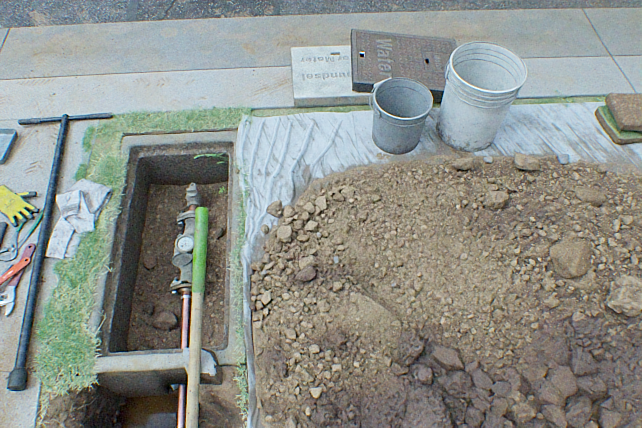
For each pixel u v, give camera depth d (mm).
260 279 1816
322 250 1818
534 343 1507
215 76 2423
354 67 2308
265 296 1746
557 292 1559
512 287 1593
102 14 2695
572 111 2332
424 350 1557
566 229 1746
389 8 2756
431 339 1550
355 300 1598
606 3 2830
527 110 2329
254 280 1811
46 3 2748
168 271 2167
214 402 1660
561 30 2684
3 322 1712
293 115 2288
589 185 2003
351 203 1970
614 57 2561
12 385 1541
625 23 2733
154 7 2733
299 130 2238
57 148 2102
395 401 1497
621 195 2059
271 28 2645
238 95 2343
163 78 2412
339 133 2214
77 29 2623
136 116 2242
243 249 1882
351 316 1601
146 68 2456
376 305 1573
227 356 1663
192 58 2506
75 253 1858
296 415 1529
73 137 2183
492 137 2141
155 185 2386
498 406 1402
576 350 1408
